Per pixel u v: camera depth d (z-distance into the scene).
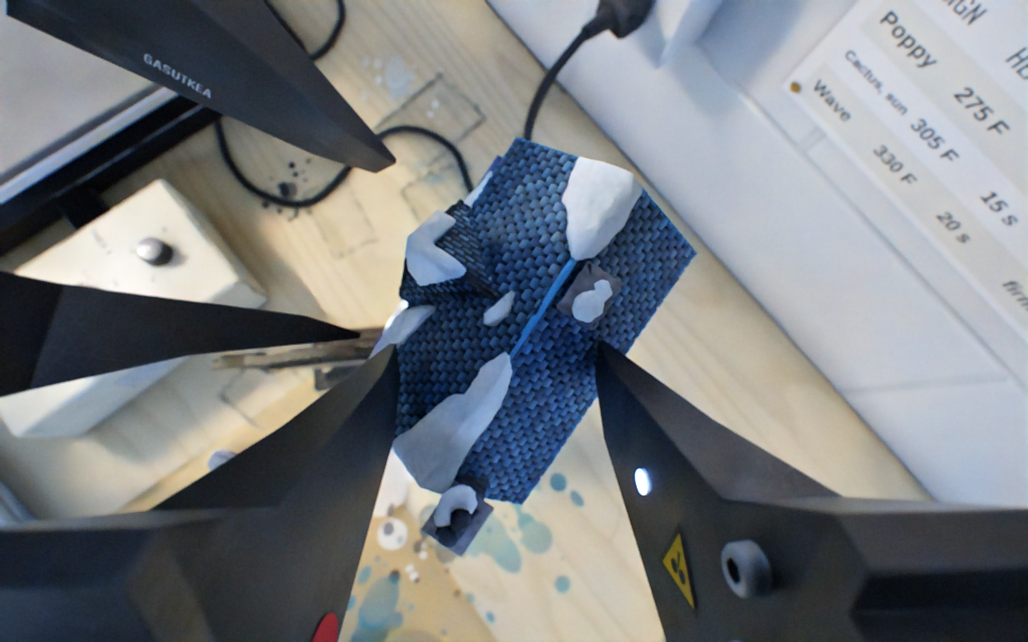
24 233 0.481
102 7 0.107
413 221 0.528
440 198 0.535
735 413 0.516
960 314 0.367
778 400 0.521
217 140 0.529
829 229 0.410
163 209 0.435
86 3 0.107
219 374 0.486
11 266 0.491
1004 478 0.430
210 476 0.078
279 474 0.078
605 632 0.469
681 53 0.415
